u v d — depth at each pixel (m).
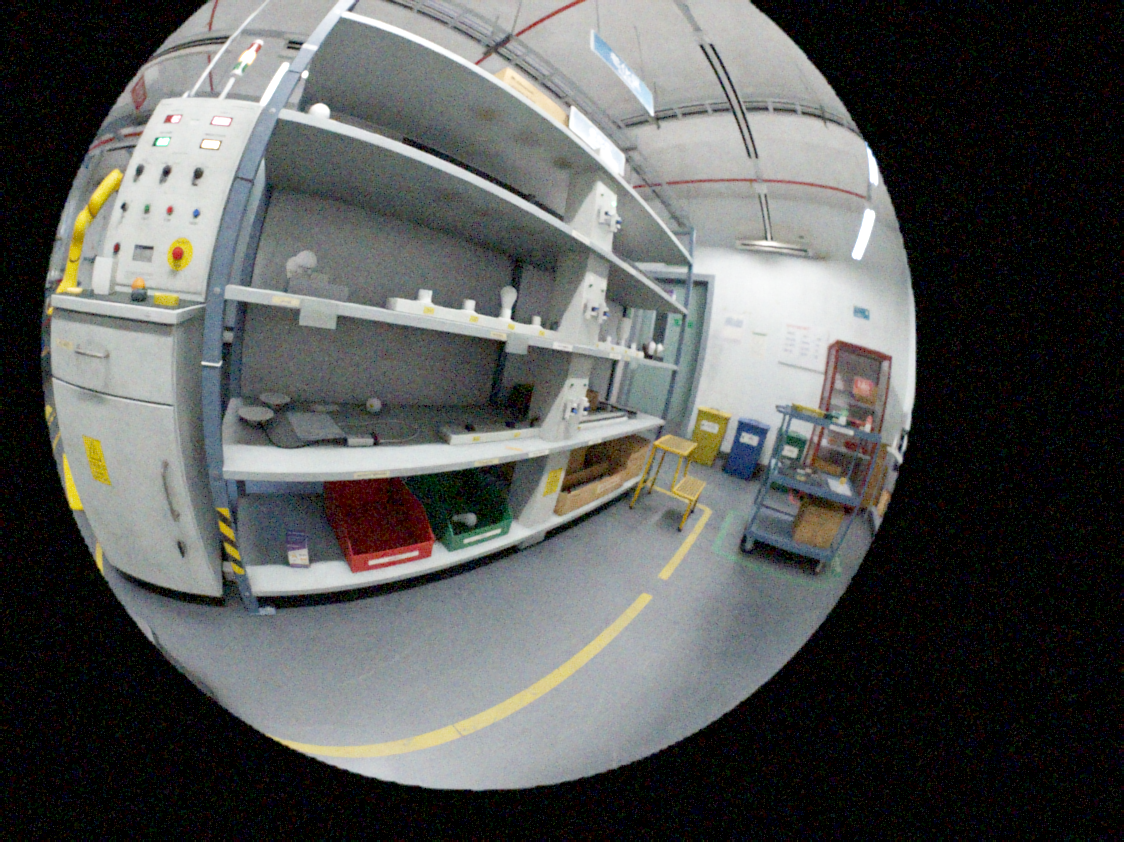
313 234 1.014
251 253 0.869
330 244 1.061
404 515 1.138
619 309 2.302
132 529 0.310
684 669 0.462
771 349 2.463
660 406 3.716
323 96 0.812
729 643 0.492
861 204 1.005
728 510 1.640
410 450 0.909
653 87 1.716
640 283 1.444
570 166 1.168
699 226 3.241
